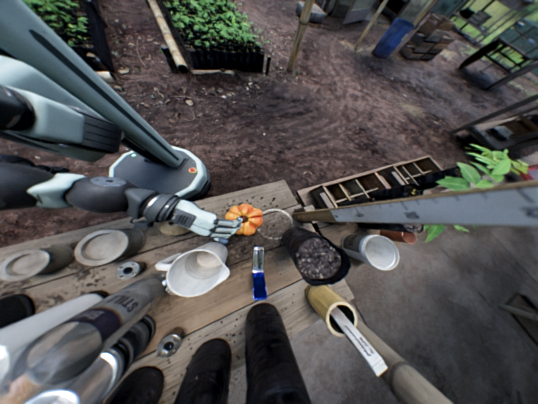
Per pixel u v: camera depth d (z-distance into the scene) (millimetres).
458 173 501
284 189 399
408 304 934
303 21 1245
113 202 158
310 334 775
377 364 180
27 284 239
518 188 64
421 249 1110
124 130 425
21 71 215
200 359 218
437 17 2175
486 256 1207
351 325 227
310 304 294
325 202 465
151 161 706
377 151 1441
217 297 281
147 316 248
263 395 139
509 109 1410
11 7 201
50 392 140
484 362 890
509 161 225
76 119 222
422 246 1122
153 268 278
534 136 1850
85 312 155
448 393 794
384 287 946
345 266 179
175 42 1416
